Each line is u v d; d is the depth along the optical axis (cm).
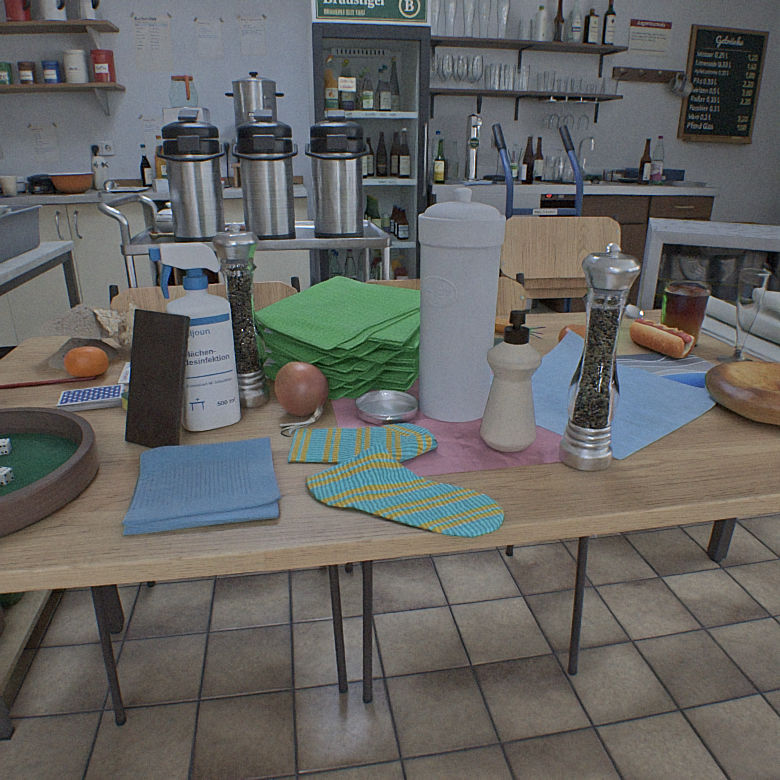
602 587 159.9
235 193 311.4
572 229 197.5
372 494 64.7
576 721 121.2
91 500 64.8
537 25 343.9
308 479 67.2
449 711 124.0
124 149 348.7
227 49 338.3
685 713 122.2
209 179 167.3
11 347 330.8
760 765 110.3
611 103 386.0
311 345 91.2
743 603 152.9
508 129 381.7
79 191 306.6
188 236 170.8
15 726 118.1
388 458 68.7
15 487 65.5
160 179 312.2
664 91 388.5
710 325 129.2
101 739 116.3
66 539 58.1
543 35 346.2
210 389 79.3
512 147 386.4
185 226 169.8
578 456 70.9
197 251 74.4
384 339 89.9
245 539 58.6
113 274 319.5
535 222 194.7
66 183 299.9
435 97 367.2
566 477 69.9
